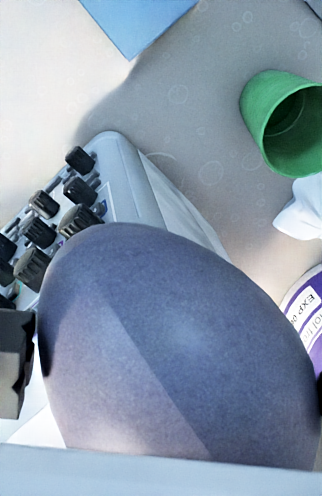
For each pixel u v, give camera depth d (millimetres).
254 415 113
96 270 122
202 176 466
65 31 386
